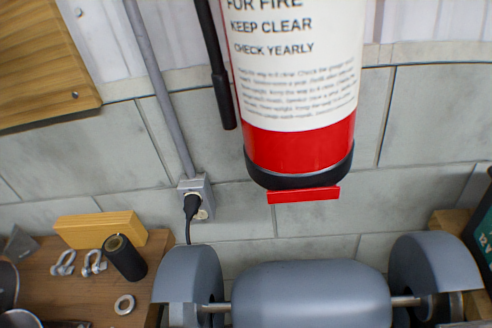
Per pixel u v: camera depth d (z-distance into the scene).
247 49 0.257
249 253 0.781
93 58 0.418
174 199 0.637
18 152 0.555
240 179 0.586
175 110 0.474
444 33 0.357
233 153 0.534
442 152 0.501
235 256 0.796
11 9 0.334
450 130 0.466
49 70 0.406
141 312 0.551
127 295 0.570
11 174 0.604
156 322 0.612
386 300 0.346
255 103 0.296
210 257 0.440
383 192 0.586
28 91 0.432
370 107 0.449
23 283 0.648
